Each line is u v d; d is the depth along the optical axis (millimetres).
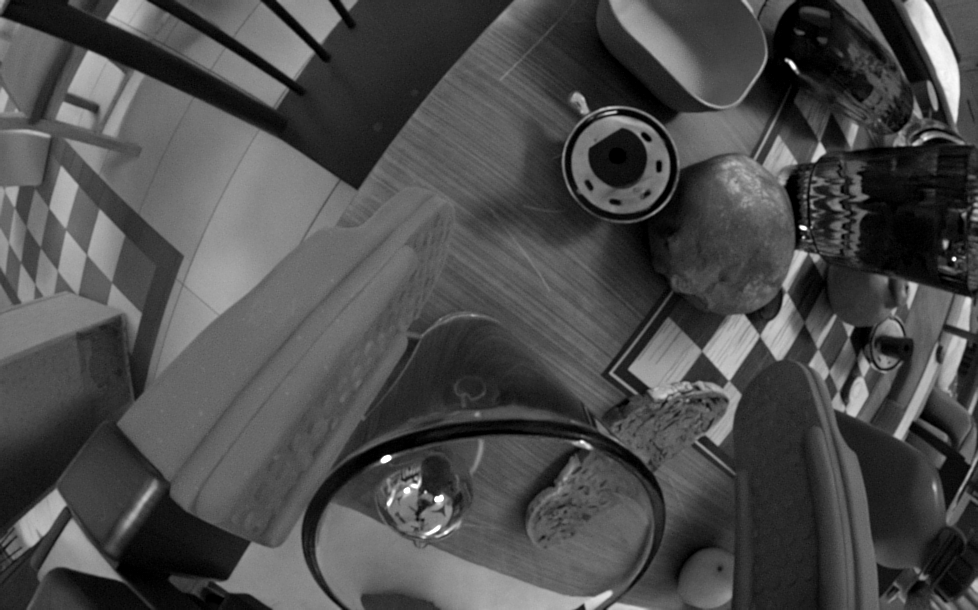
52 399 584
